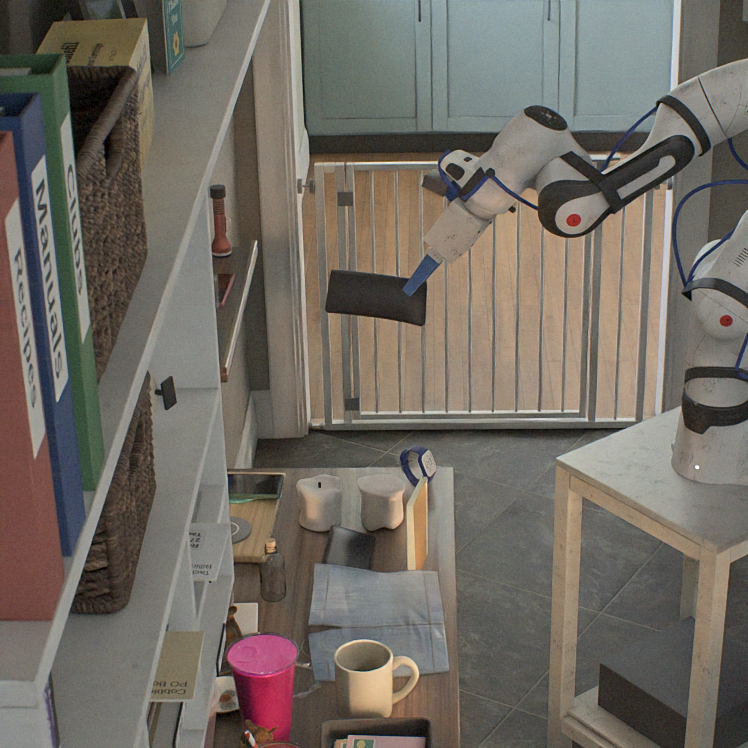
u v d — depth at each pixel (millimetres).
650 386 4996
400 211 6295
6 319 967
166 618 1496
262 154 4413
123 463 1469
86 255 1289
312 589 2717
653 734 3192
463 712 3659
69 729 1347
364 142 6858
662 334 4677
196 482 1694
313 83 6666
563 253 5904
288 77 4339
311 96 6689
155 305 1479
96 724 1352
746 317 2779
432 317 5462
